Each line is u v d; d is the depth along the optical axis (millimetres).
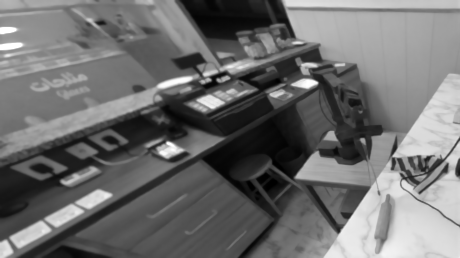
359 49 1845
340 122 918
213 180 1023
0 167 712
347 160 1012
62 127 849
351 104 597
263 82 1352
